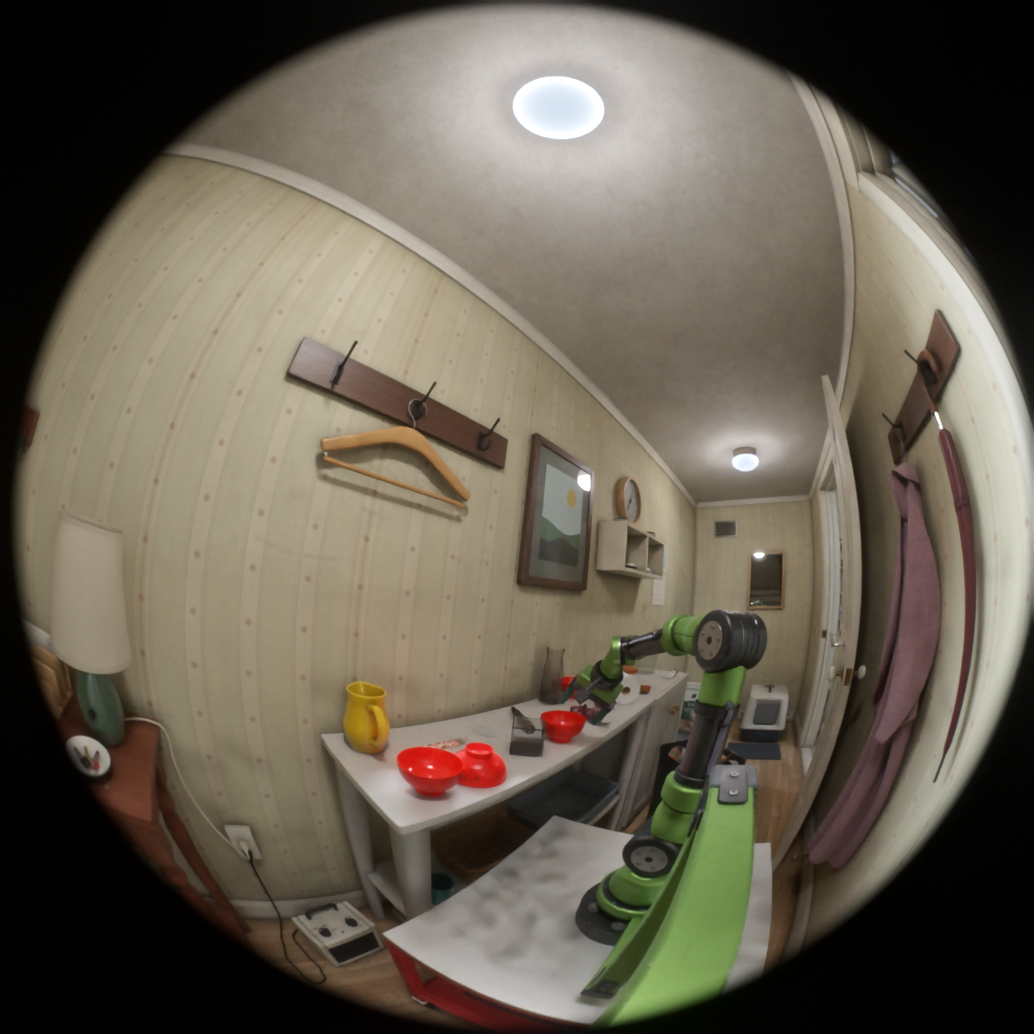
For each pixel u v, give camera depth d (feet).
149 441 1.050
